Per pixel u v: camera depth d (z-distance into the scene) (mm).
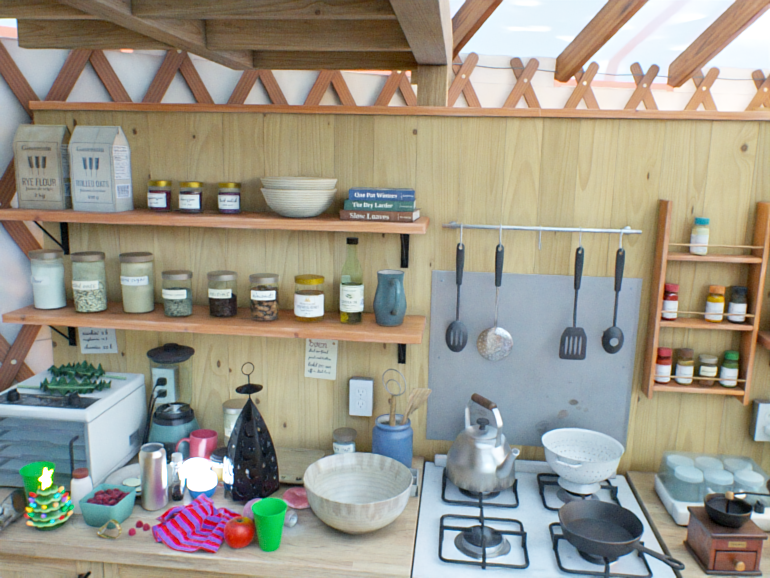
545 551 1642
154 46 1775
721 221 1887
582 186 1911
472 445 1854
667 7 2659
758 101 3196
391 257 2012
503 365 2036
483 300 2004
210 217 1809
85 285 1946
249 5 1333
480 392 2061
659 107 3202
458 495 1906
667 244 1840
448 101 2904
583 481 1813
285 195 1787
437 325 2035
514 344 2020
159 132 2017
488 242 1971
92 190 1904
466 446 1862
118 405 1948
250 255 2060
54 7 1377
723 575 1542
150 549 1594
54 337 2188
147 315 1958
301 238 2032
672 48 3021
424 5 1208
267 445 1873
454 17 2631
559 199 1925
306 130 1967
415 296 2027
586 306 1973
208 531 1671
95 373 2069
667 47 3009
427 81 1974
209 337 2128
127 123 2023
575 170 1904
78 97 2240
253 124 1981
